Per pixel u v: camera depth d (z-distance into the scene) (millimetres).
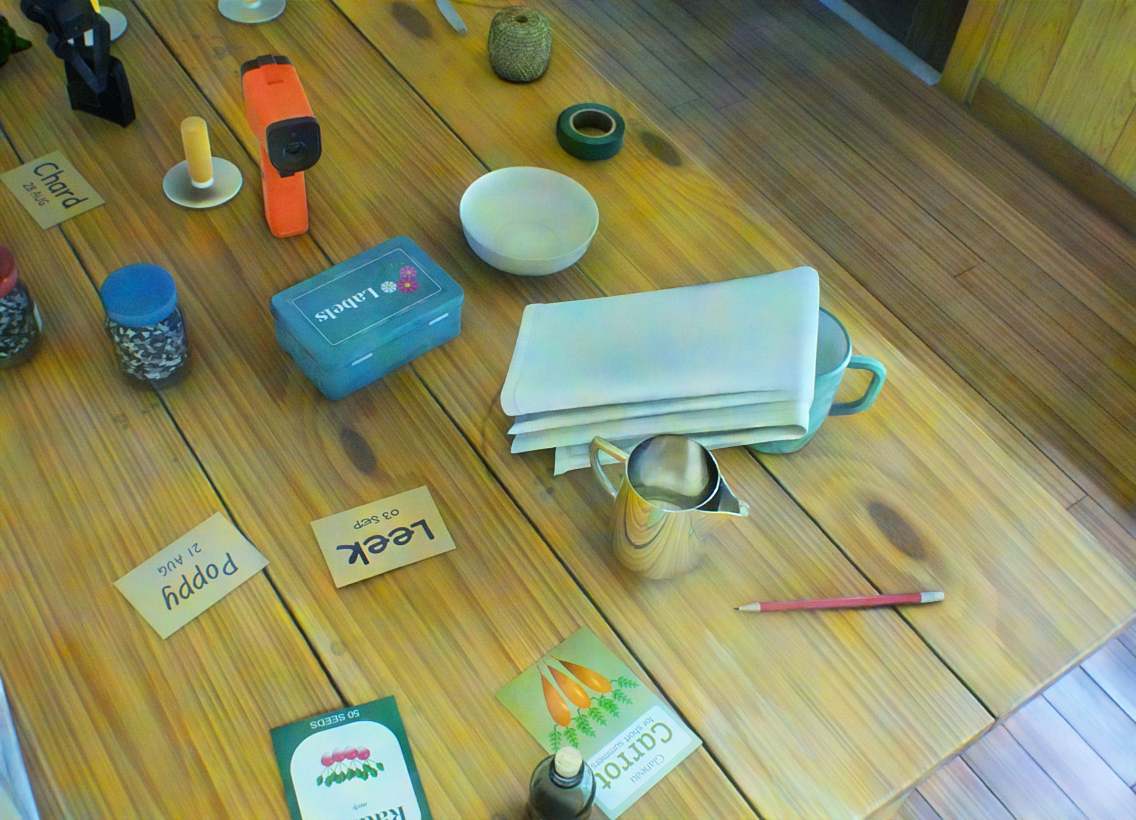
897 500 969
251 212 1111
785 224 2291
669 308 923
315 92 1229
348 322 968
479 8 1347
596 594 891
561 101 1254
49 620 838
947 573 930
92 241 1070
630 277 1101
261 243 1087
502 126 1220
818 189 2364
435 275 1010
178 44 1260
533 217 1125
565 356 943
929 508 967
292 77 990
